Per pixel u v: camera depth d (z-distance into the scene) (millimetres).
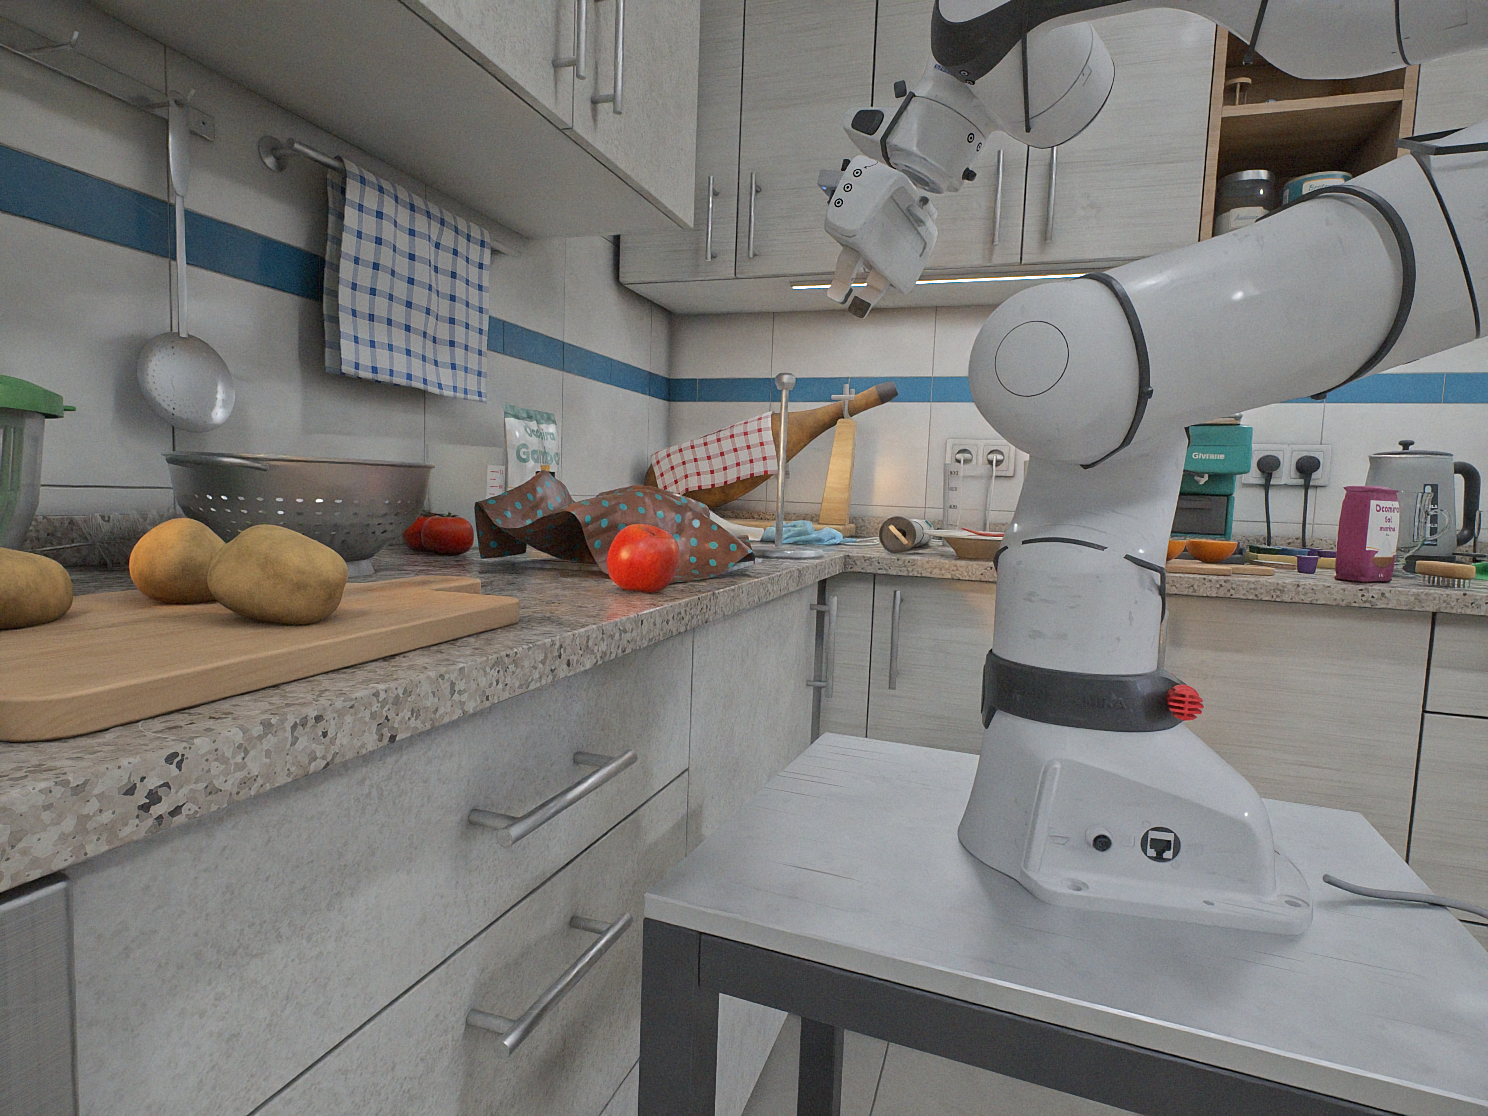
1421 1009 415
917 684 1397
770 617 1126
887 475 1967
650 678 765
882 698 1418
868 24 1591
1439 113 1317
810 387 2012
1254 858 504
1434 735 1167
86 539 809
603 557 878
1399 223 414
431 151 1118
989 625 1353
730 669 980
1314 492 1690
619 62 1049
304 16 801
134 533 852
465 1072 531
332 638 411
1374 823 1198
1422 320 430
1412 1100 360
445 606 529
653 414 2051
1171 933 479
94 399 824
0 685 300
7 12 735
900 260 829
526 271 1505
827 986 463
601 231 1440
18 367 760
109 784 271
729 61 1684
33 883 274
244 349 977
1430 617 1159
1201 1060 391
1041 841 527
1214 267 466
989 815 568
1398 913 514
